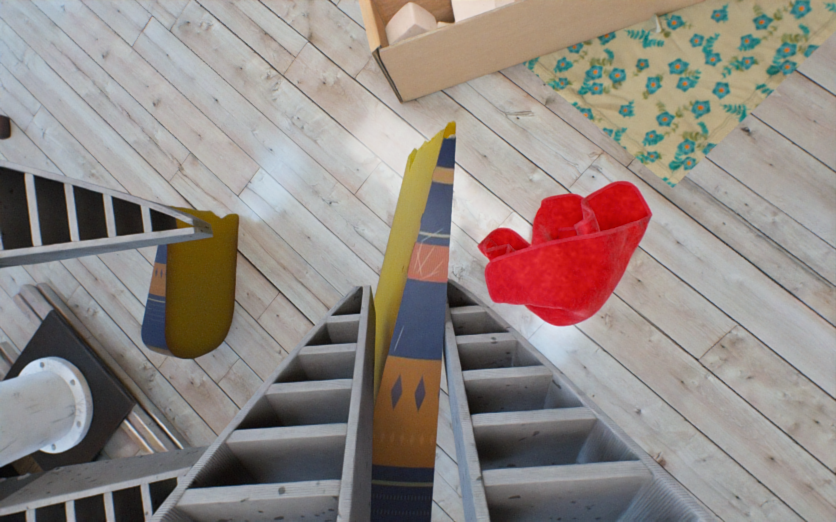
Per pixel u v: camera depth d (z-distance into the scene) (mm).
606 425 70
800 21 346
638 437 382
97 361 485
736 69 358
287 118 459
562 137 393
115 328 520
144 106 503
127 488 124
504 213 407
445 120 418
